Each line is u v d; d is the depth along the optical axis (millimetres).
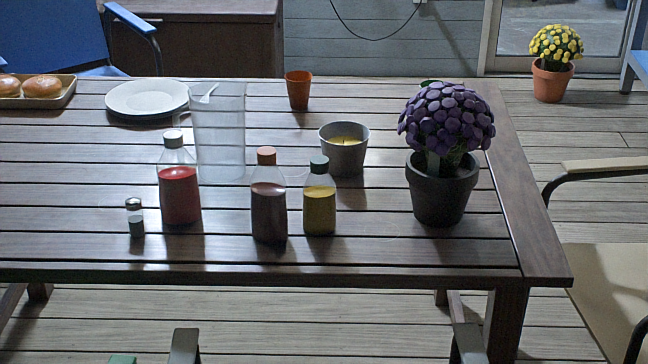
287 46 4020
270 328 2451
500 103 2130
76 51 3101
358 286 1612
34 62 3017
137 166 1837
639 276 2013
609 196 3110
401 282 1504
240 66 3399
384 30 3964
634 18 3738
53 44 3046
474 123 1496
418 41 3991
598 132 3568
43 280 1621
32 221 1643
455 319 2238
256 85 2223
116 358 1416
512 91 3937
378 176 1803
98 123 2021
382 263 1526
